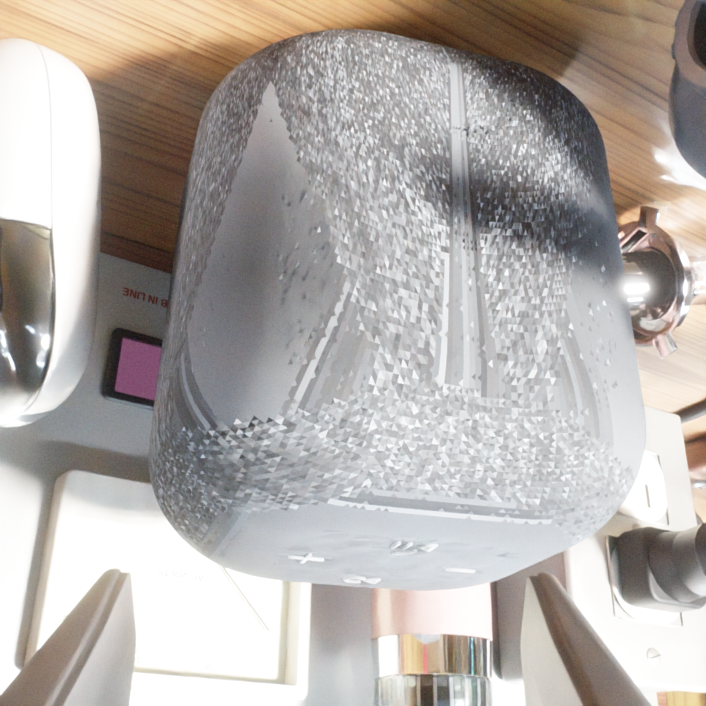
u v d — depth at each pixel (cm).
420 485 15.9
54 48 22.4
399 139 17.9
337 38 19.2
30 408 19.8
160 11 21.3
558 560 30.3
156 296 29.4
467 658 24.7
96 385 27.0
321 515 16.2
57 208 19.8
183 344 17.3
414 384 15.6
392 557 18.6
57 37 22.1
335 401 15.4
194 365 16.7
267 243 17.0
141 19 21.5
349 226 16.8
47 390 19.4
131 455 26.8
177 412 16.9
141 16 21.4
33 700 8.4
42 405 19.8
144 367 28.0
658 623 30.7
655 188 27.3
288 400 15.5
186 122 24.9
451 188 17.7
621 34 21.7
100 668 9.5
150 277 29.6
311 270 16.3
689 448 46.4
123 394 27.2
